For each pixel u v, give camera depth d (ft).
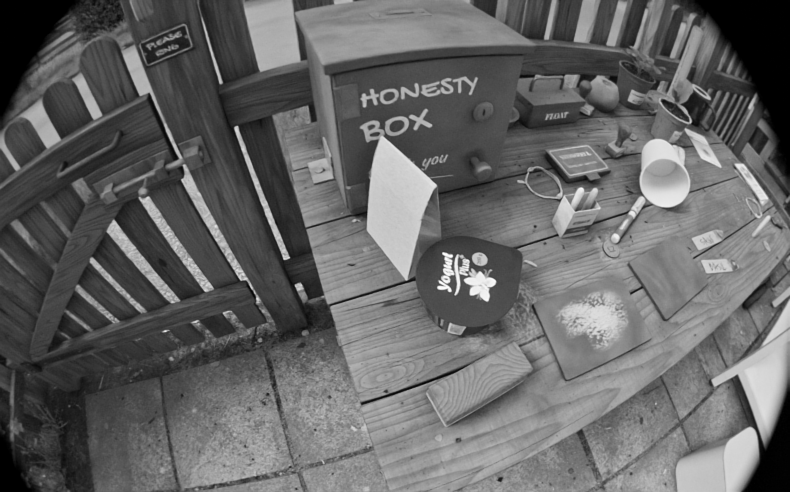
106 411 3.538
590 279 1.432
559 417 1.143
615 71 2.472
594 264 1.471
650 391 3.595
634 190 1.728
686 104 2.171
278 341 4.119
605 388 1.183
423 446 1.119
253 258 2.925
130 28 1.137
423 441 1.128
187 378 3.841
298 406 3.715
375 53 0.983
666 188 1.700
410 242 1.292
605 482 3.112
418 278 1.218
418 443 1.125
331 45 1.030
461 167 1.561
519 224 1.586
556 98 1.873
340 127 1.200
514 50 1.080
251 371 3.914
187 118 1.724
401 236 1.329
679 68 1.746
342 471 3.356
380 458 1.100
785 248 1.535
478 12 1.249
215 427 3.557
